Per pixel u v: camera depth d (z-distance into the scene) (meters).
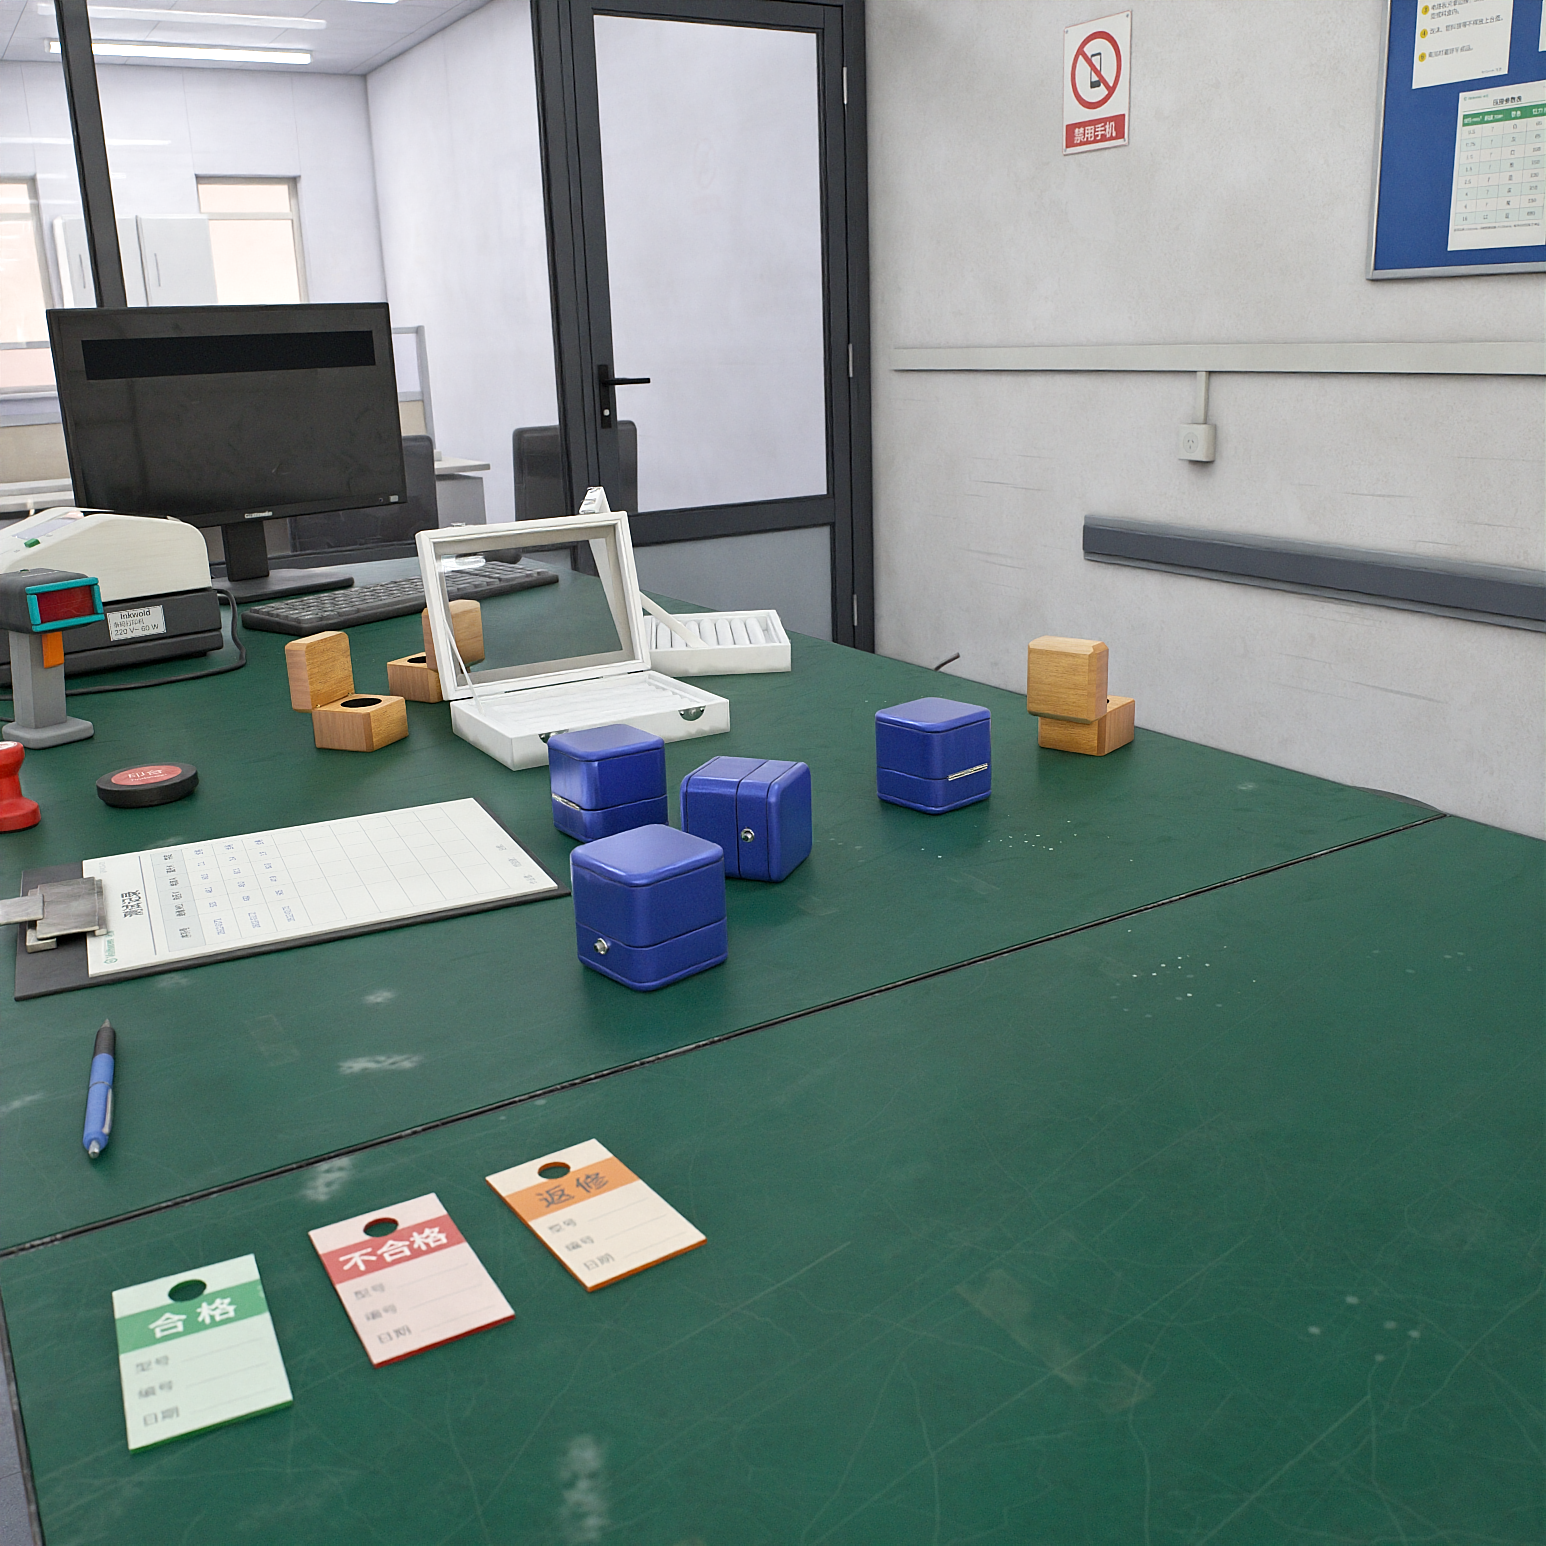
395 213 8.256
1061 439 3.985
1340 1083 0.647
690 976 0.781
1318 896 0.859
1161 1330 0.492
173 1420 0.460
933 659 4.665
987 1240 0.545
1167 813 1.014
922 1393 0.466
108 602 1.592
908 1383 0.471
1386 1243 0.533
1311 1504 0.415
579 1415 0.462
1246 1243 0.537
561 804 1.003
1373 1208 0.554
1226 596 3.588
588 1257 0.539
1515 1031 0.687
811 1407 0.462
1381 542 3.183
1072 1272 0.524
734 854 0.906
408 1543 0.413
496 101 6.790
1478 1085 0.640
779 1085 0.664
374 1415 0.464
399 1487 0.434
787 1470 0.436
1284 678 3.481
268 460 2.080
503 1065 0.691
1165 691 3.823
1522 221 2.765
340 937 0.845
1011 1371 0.475
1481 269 2.850
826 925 0.843
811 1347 0.490
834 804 1.059
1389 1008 0.716
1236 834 0.968
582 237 4.062
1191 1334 0.489
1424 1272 0.515
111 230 3.451
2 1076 0.694
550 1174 0.599
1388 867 0.900
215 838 1.031
